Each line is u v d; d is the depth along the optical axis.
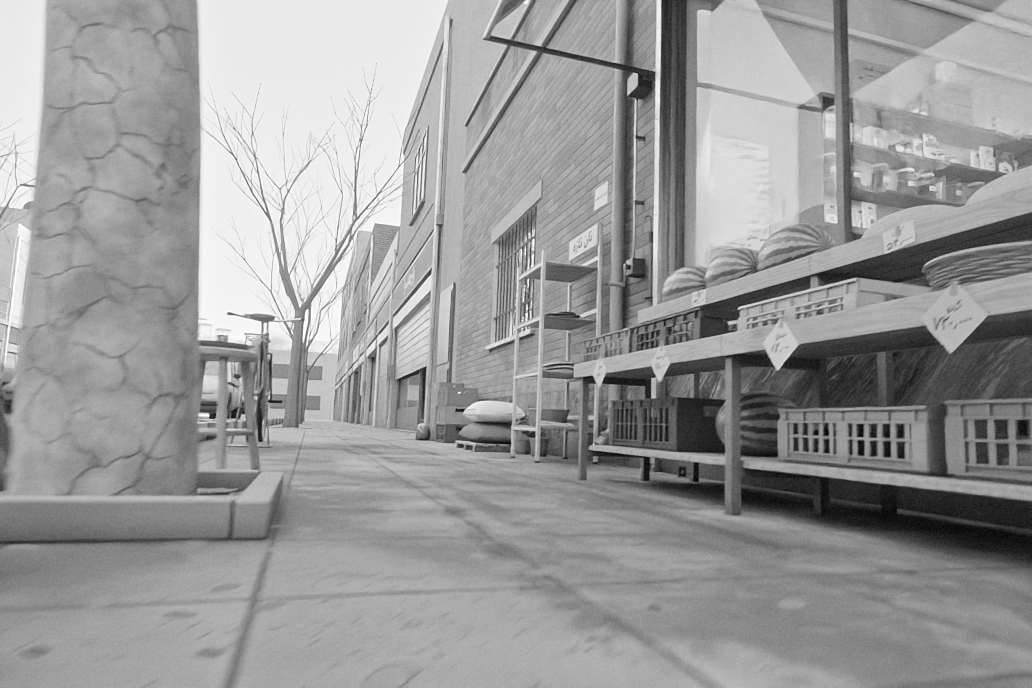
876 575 1.061
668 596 0.879
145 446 1.316
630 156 4.114
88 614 0.712
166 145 1.410
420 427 7.669
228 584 0.858
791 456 1.709
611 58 4.501
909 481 1.286
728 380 1.811
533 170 6.025
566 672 0.594
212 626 0.687
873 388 2.214
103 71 1.347
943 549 1.337
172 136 1.425
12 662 0.571
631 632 0.718
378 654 0.622
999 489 1.119
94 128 1.328
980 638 0.742
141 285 1.335
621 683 0.573
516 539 1.274
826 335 1.446
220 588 0.837
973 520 1.846
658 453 2.211
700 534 1.416
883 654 0.674
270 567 0.964
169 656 0.598
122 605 0.749
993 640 0.736
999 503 1.787
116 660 0.584
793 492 2.535
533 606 0.807
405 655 0.622
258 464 2.455
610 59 4.517
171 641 0.637
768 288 2.177
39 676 0.543
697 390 2.951
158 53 1.411
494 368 6.845
